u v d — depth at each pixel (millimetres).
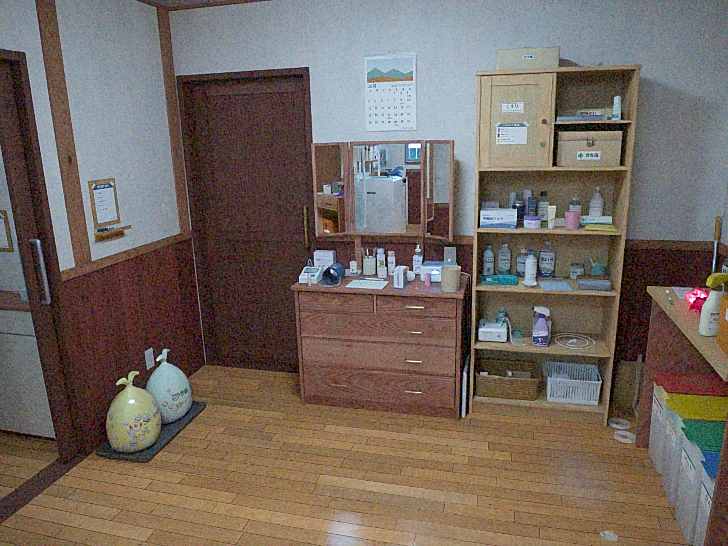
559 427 2934
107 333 2894
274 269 3677
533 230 2759
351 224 3348
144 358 3209
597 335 3084
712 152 2757
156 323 3312
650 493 2368
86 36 2663
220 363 3896
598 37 2758
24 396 2814
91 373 2786
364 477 2552
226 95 3454
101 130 2799
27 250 2433
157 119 3252
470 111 3008
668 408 2337
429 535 2166
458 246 3208
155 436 2816
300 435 2929
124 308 3020
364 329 3028
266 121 3428
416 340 2966
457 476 2540
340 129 3217
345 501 2385
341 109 3185
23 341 2717
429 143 3016
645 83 2756
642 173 2866
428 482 2502
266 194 3554
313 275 3089
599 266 2931
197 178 3602
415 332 2920
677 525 2165
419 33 2971
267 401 3317
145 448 2786
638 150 2843
